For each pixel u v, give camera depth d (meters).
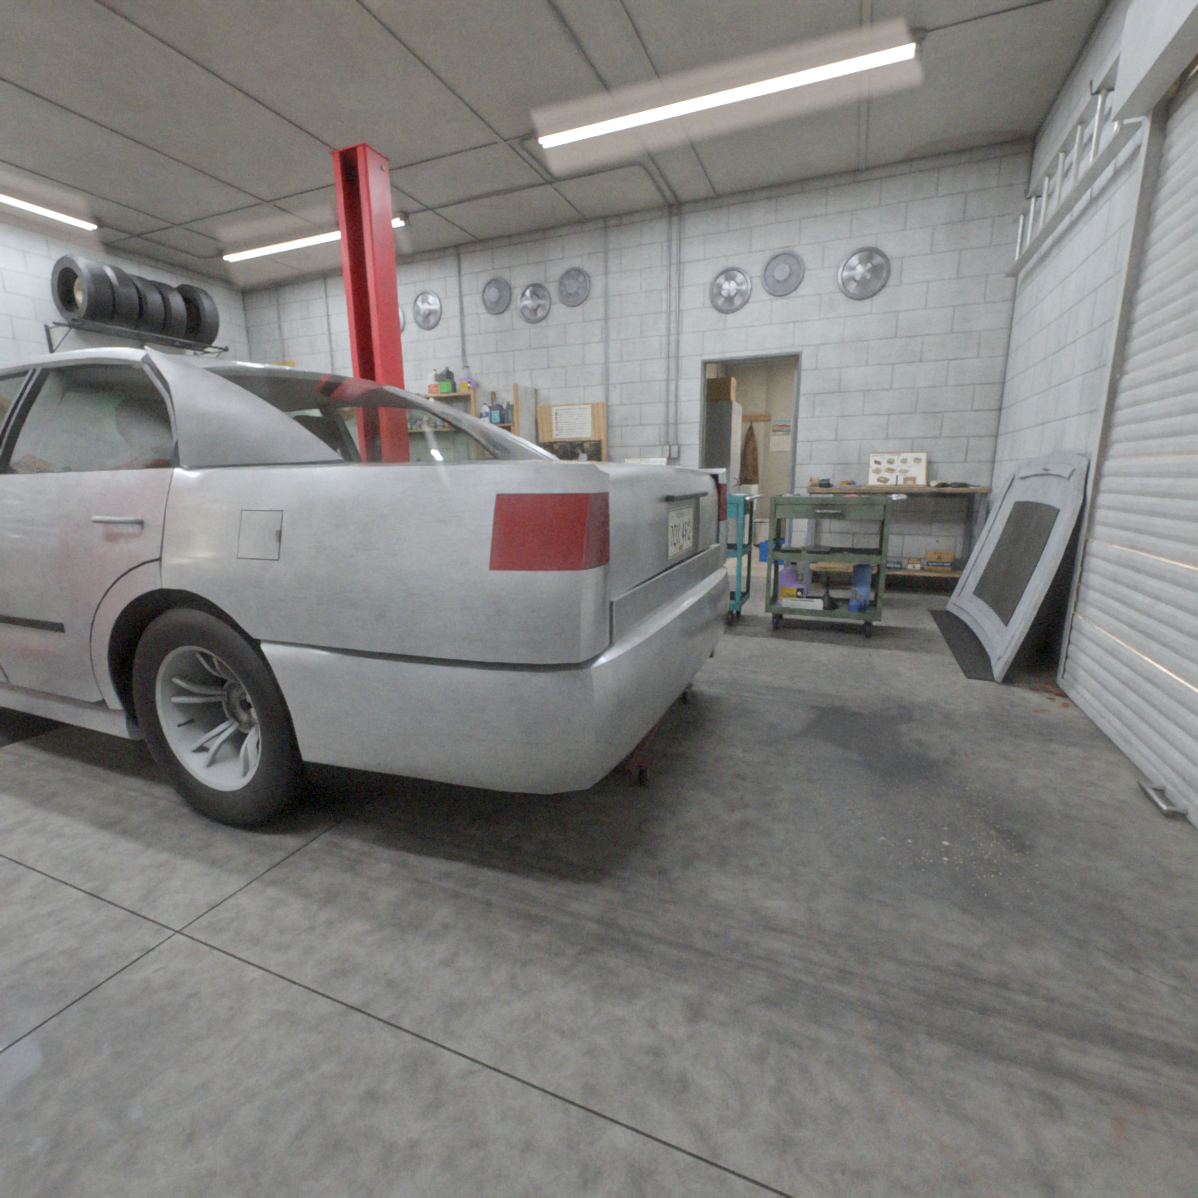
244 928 1.338
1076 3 3.106
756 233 5.161
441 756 1.365
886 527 3.432
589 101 3.881
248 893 1.451
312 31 3.251
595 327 5.869
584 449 5.940
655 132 4.239
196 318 6.490
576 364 6.019
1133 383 2.372
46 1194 0.843
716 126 4.173
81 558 1.711
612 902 1.409
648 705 1.560
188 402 1.619
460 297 6.371
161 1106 0.959
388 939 1.302
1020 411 4.174
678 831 1.687
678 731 2.345
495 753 1.318
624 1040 1.064
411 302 6.615
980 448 4.841
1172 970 1.202
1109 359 2.521
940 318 4.773
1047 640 3.271
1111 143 2.612
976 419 4.813
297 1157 0.886
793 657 3.277
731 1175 0.858
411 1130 0.921
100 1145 0.904
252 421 1.595
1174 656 1.905
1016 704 2.585
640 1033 1.077
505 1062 1.026
